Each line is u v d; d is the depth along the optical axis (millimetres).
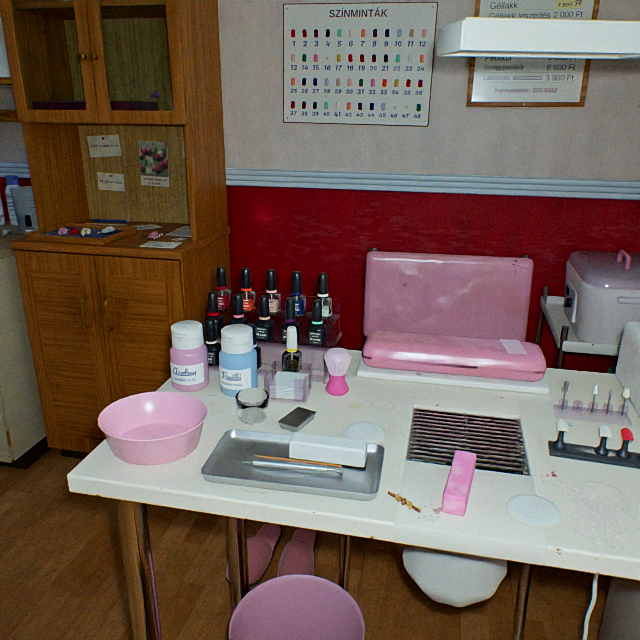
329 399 891
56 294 1810
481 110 1760
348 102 1826
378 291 1463
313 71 1820
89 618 1436
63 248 1750
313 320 977
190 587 1530
